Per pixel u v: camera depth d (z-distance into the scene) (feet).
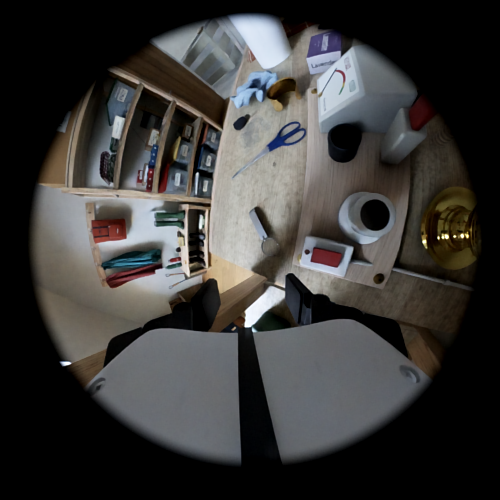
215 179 0.884
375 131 0.234
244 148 0.681
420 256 0.238
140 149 2.774
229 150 0.762
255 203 0.689
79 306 1.586
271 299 0.861
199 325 0.198
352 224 0.312
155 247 4.436
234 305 0.598
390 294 0.320
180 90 2.466
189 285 6.435
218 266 5.860
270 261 0.678
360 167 0.317
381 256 0.316
